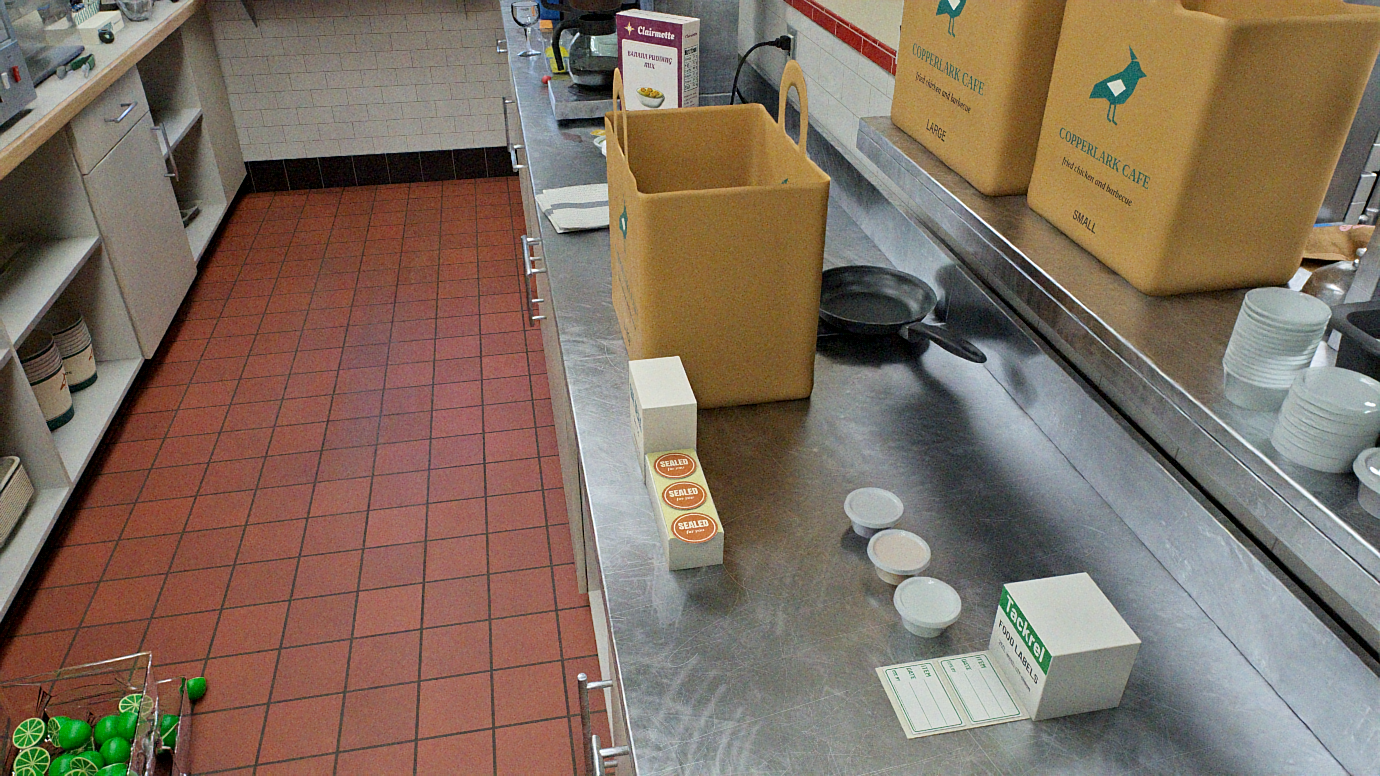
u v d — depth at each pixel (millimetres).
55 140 2598
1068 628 849
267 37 4146
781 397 1311
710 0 2296
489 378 3086
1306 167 938
